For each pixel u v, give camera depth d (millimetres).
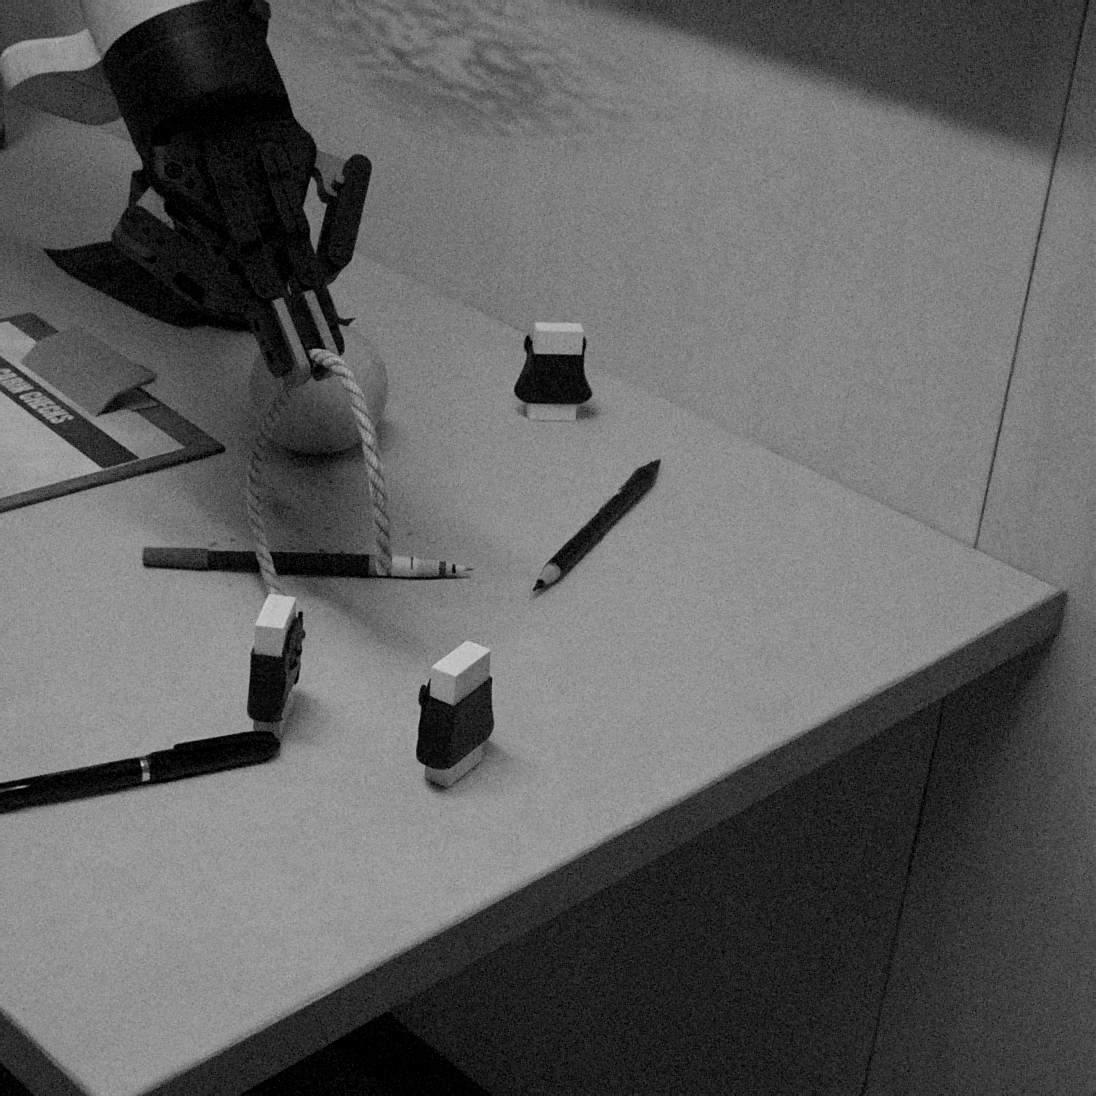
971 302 1146
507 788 950
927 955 1312
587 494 1209
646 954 1511
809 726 1016
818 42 1169
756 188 1232
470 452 1244
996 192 1114
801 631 1093
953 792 1257
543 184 1359
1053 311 1110
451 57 1386
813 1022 1405
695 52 1235
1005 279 1126
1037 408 1135
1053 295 1108
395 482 1203
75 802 915
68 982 814
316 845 902
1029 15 1070
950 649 1090
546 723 999
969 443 1175
